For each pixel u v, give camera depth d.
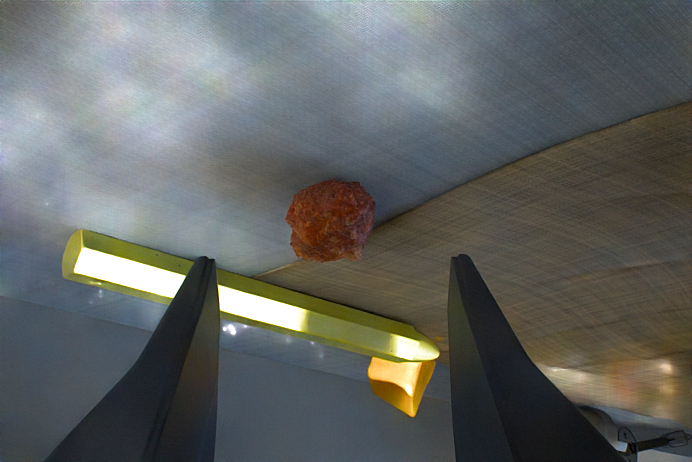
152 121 0.142
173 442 0.108
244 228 0.190
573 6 0.106
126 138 0.149
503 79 0.123
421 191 0.164
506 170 0.151
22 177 0.168
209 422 0.131
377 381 0.288
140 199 0.176
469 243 0.189
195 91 0.131
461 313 0.126
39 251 0.214
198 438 0.124
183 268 0.208
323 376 0.420
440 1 0.106
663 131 0.134
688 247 0.184
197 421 0.123
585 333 0.263
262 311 0.221
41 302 0.264
